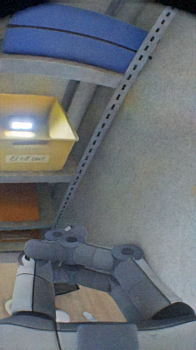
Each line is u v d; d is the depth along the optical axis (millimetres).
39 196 1133
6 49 310
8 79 677
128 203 689
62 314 308
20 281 81
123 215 716
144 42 349
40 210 1067
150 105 565
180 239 480
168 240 519
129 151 677
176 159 495
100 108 851
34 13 235
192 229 447
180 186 486
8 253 1271
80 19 289
